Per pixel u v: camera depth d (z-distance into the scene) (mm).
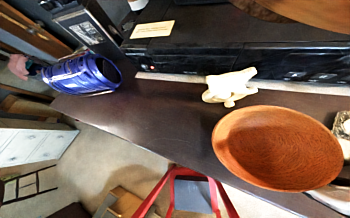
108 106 239
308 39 111
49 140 1240
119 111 228
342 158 93
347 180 103
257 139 150
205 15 156
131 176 1149
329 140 102
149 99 221
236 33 133
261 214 839
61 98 283
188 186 795
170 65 189
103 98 250
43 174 1400
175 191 803
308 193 111
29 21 815
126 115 221
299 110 157
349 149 132
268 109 125
